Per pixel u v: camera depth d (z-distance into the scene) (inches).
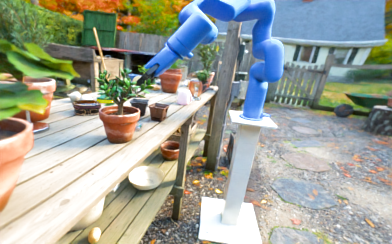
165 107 32.99
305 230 53.19
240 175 46.06
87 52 104.99
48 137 23.02
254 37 37.07
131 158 20.49
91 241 31.06
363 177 83.54
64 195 14.78
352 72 606.65
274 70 35.67
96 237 31.16
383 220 62.71
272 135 118.04
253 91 40.08
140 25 314.97
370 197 71.64
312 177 78.51
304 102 203.16
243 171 45.66
